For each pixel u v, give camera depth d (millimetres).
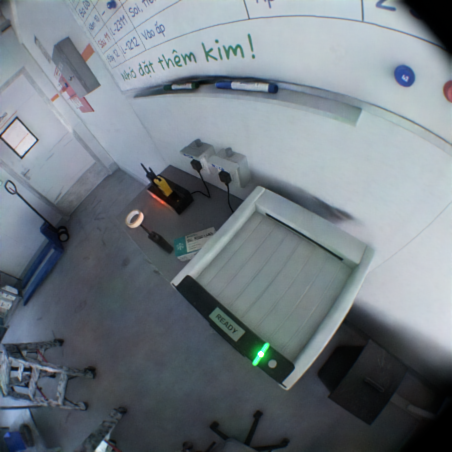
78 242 2187
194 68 339
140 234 853
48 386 1240
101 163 2547
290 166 425
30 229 2152
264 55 218
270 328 345
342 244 343
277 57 207
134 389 1090
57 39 523
